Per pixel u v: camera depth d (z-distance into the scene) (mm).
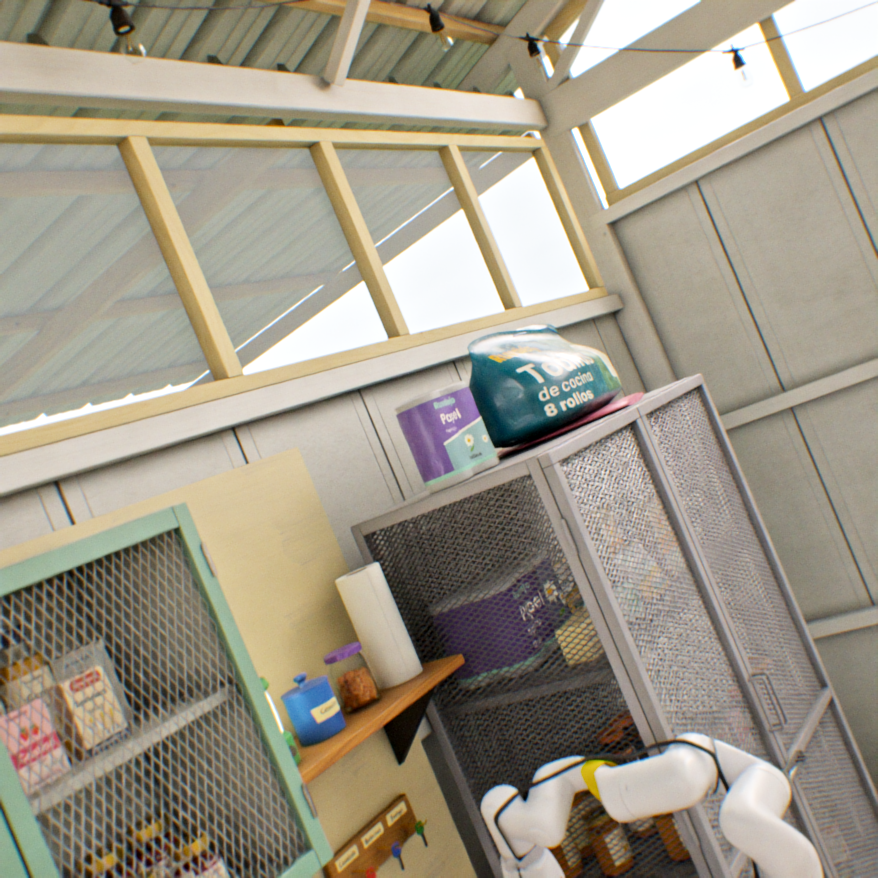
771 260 3633
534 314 3324
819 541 3749
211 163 3000
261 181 3183
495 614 2240
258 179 3174
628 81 3699
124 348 4317
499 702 2202
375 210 4183
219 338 2200
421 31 3543
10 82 1982
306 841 1546
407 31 3633
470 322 3007
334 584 2202
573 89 3805
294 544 2149
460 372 2965
